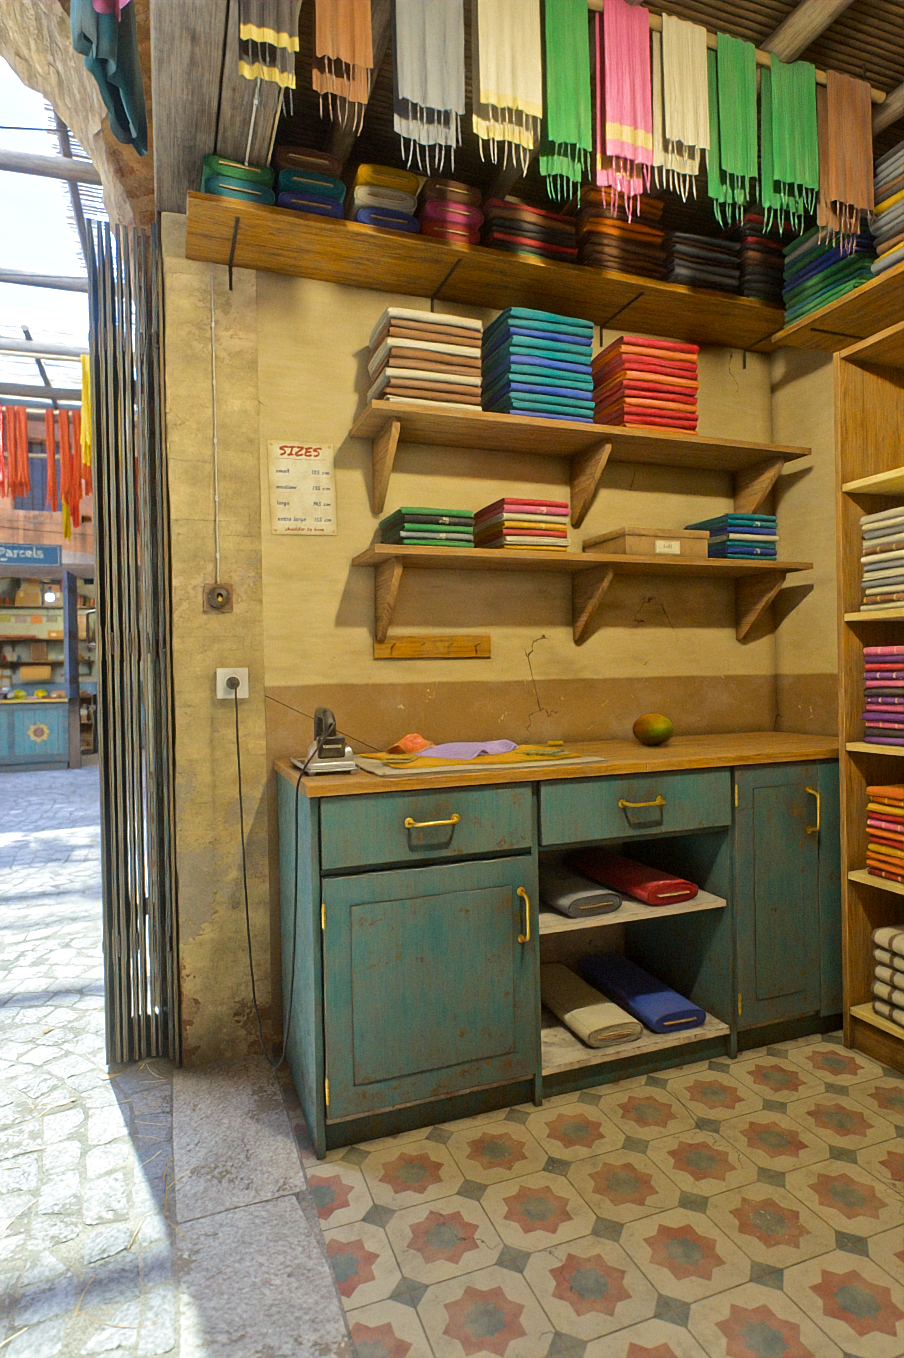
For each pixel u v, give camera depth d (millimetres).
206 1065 2103
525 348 2173
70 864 4430
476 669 2386
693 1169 1627
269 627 2163
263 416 2157
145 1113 1879
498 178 2251
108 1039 2088
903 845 1982
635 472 2590
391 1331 1240
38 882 4046
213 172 1853
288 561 2182
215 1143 1750
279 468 2171
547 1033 2062
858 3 1744
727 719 2726
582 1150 1698
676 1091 1928
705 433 2691
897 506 2183
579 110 1610
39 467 9171
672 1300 1290
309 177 1930
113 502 2090
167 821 2108
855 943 2128
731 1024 2077
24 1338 1242
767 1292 1303
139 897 2115
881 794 2034
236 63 1572
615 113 1640
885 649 2014
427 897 1748
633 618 2588
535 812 1868
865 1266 1355
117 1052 2103
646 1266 1365
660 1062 2026
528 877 1843
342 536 2236
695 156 1708
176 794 2084
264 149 1830
